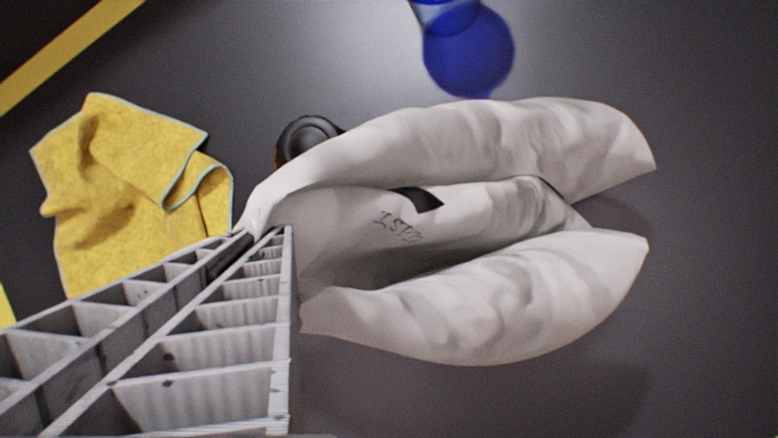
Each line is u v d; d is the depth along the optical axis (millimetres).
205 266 85
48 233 520
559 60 410
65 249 507
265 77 470
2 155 540
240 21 480
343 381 438
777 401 361
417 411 422
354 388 435
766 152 371
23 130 535
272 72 469
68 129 518
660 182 388
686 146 385
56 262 515
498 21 423
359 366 435
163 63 497
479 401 411
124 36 510
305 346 448
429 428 419
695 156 383
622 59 399
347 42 453
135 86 504
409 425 423
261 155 467
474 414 411
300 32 465
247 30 477
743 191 374
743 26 379
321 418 441
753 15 378
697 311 377
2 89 545
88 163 491
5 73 545
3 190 537
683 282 380
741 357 368
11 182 535
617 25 401
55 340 55
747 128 375
